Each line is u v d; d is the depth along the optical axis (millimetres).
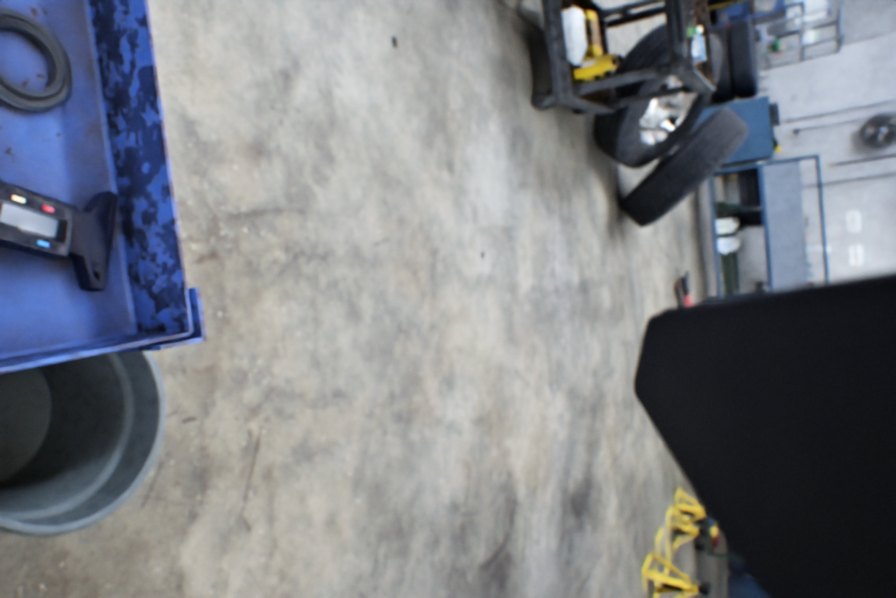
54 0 409
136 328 442
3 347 369
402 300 2264
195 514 1459
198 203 1524
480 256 2840
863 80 11117
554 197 3755
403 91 2365
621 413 4728
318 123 1928
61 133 407
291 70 1839
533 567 3119
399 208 2288
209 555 1484
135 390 1082
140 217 427
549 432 3430
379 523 2062
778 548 54
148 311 435
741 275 12425
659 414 71
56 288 398
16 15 383
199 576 1456
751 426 55
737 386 56
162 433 1054
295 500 1740
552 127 3803
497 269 2990
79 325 409
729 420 58
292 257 1791
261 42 1741
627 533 4648
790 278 8289
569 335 3827
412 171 2382
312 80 1918
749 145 8322
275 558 1663
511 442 2995
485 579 2674
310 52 1918
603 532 4145
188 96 1518
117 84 423
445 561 2403
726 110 4521
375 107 2198
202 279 1519
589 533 3896
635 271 5428
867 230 11338
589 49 3867
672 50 3063
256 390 1643
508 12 3317
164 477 1396
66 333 402
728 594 9130
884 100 11014
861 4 11032
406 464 2219
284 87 1809
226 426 1553
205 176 1547
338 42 2041
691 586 4985
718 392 59
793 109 11661
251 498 1606
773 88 11775
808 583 51
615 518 4405
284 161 1789
